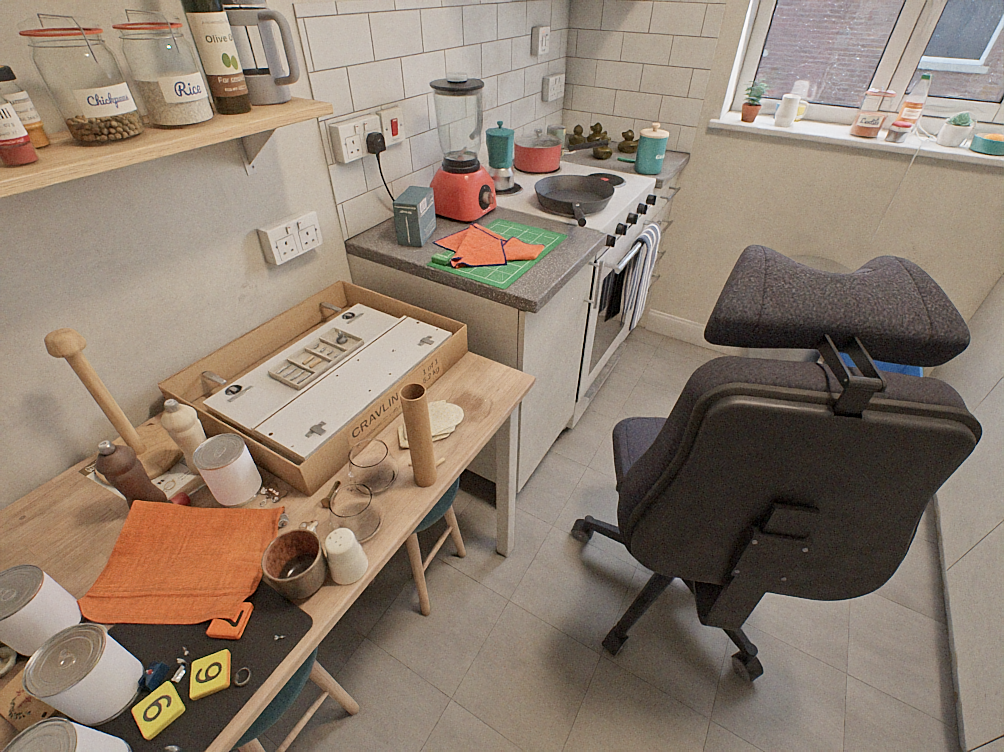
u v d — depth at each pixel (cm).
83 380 83.2
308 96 114.6
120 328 96.2
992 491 136.8
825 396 70.1
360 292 134.2
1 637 64.6
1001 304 170.9
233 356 114.0
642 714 128.5
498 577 156.9
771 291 75.3
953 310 72.2
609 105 214.9
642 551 97.8
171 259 100.2
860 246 196.4
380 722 126.4
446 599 151.2
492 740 123.7
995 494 135.0
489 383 116.0
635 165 188.5
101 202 86.9
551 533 169.3
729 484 81.5
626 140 206.2
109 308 93.4
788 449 74.5
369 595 151.8
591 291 161.2
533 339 129.1
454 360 120.5
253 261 116.3
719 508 85.7
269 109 92.5
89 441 98.1
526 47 184.3
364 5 118.8
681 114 202.6
